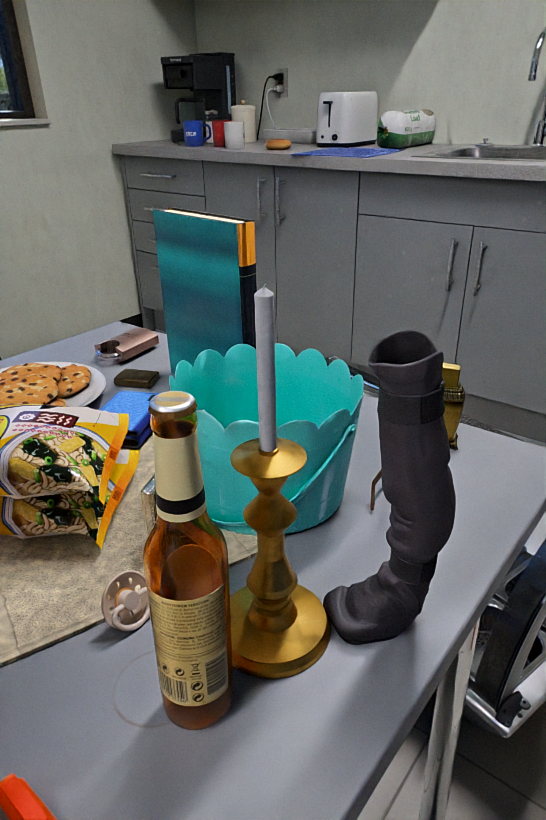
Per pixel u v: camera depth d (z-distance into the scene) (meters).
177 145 2.626
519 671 0.977
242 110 2.647
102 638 0.466
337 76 2.615
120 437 0.610
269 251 2.457
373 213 2.110
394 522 0.429
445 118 2.407
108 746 0.390
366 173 2.071
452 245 1.936
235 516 0.553
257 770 0.374
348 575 0.521
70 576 0.520
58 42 2.460
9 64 2.455
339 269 2.282
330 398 0.645
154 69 2.840
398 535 0.430
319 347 2.485
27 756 0.386
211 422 0.508
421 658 0.445
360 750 0.384
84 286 2.854
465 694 0.833
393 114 2.240
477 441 0.716
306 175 2.218
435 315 2.110
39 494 0.537
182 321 0.839
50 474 0.522
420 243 2.045
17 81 2.465
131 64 2.740
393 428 0.382
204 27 2.933
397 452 0.388
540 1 2.086
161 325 3.171
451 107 2.378
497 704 0.976
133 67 2.752
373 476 0.654
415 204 2.005
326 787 0.365
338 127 2.350
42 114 2.518
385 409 0.381
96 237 2.833
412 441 0.381
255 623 0.450
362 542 0.558
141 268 2.994
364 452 0.698
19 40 2.424
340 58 2.578
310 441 0.515
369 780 0.371
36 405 0.606
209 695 0.380
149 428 0.724
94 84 2.626
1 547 0.555
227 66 2.753
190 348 0.850
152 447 0.707
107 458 0.568
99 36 2.588
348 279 2.274
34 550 0.551
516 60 2.189
